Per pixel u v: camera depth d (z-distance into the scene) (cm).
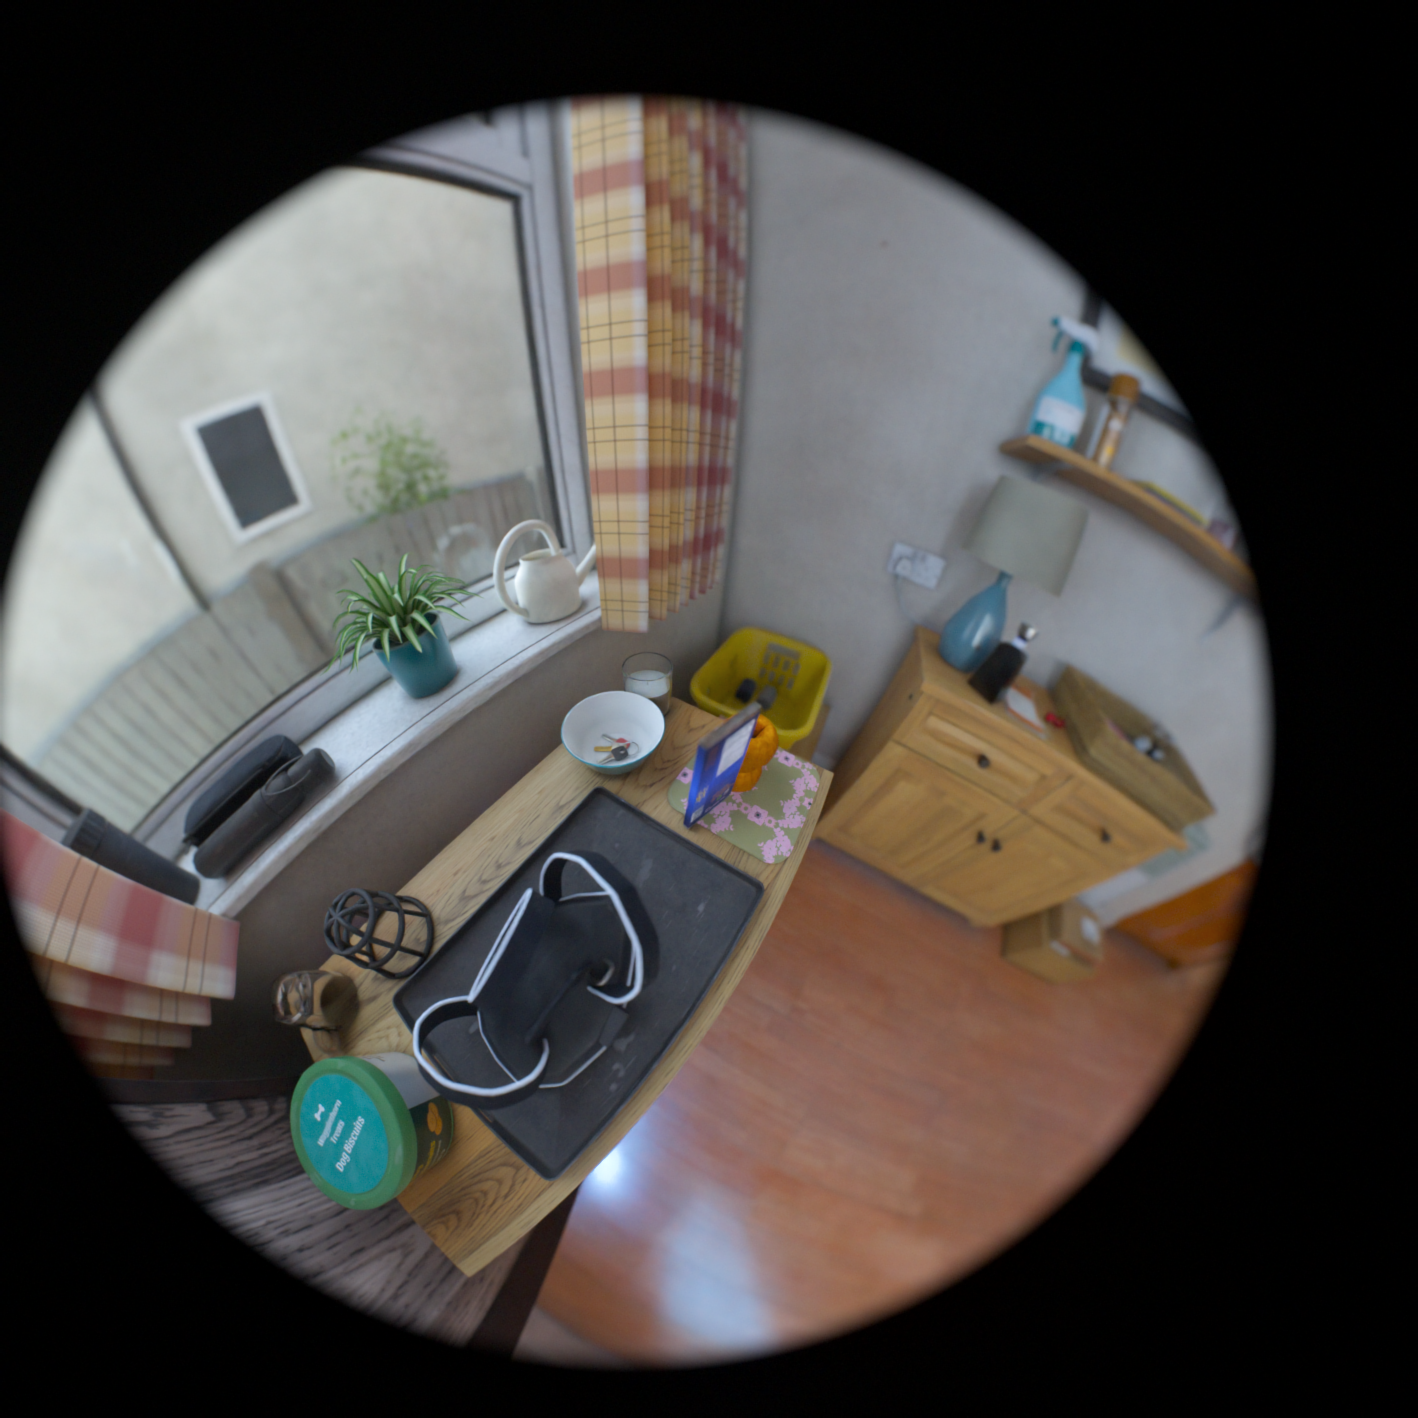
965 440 33.1
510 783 60.0
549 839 36.4
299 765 27.4
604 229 11.1
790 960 80.0
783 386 49.2
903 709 60.3
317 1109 9.7
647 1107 18.0
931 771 58.9
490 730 50.2
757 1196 32.0
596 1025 21.5
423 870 35.0
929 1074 44.4
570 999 22.6
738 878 32.9
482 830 39.2
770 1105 50.8
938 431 35.8
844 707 100.5
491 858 36.5
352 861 35.9
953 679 49.0
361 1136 9.3
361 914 27.1
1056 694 41.9
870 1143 35.7
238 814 21.9
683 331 24.0
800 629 94.5
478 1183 11.5
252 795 23.8
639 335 21.4
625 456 33.8
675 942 28.8
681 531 48.1
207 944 14.2
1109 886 38.5
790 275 26.9
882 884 91.6
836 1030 62.4
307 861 29.6
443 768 45.1
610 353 23.6
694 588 62.9
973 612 43.8
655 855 35.7
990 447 30.2
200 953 12.9
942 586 57.1
